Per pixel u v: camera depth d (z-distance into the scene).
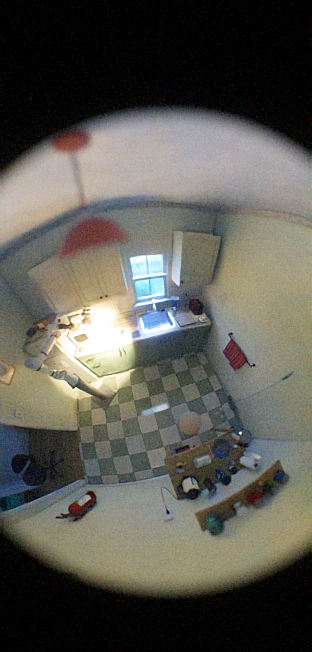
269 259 0.651
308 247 0.311
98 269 0.932
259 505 0.264
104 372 1.959
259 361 1.143
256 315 1.038
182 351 2.299
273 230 0.470
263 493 0.341
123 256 1.130
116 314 1.749
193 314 1.926
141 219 0.826
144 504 0.627
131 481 1.166
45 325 0.977
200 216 0.896
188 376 2.246
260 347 1.093
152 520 0.406
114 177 0.199
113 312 1.753
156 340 1.785
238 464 0.797
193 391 2.072
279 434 0.866
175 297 1.796
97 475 1.149
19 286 0.731
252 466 0.625
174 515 0.440
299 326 0.611
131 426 1.704
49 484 0.803
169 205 0.737
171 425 1.734
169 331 1.686
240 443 0.910
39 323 0.912
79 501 0.461
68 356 1.333
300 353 0.644
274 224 0.430
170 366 2.372
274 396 0.969
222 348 1.850
